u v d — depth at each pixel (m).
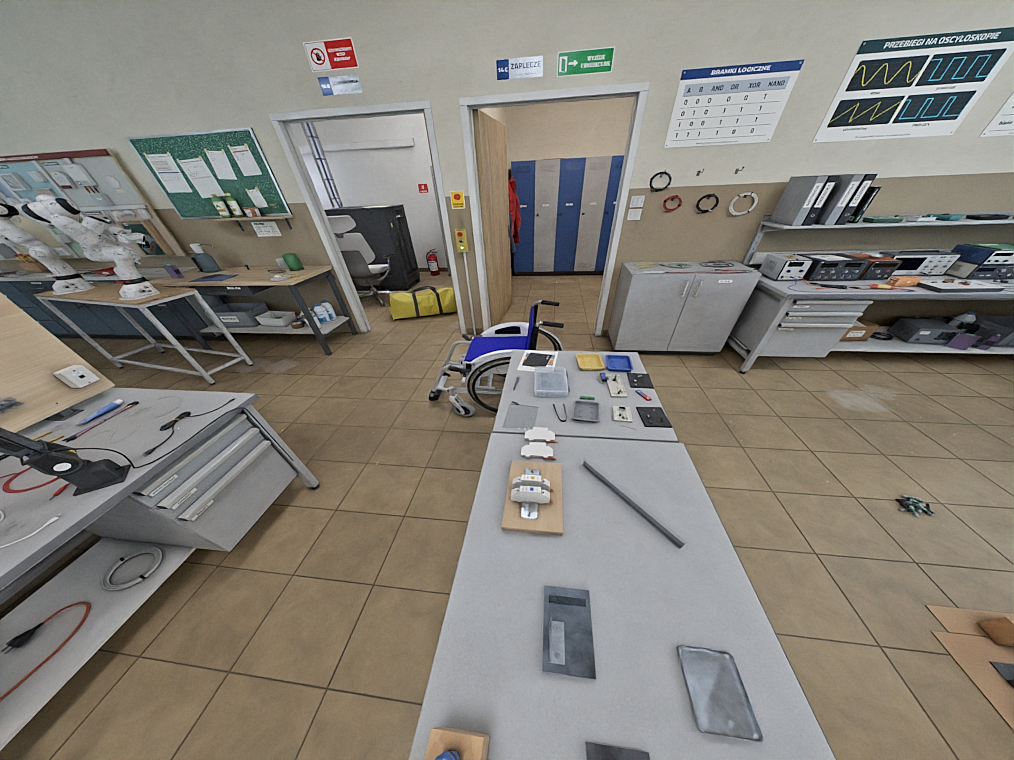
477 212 2.521
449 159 2.293
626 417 1.087
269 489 1.409
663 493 0.812
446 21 1.831
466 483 1.686
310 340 3.372
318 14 1.870
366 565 1.342
